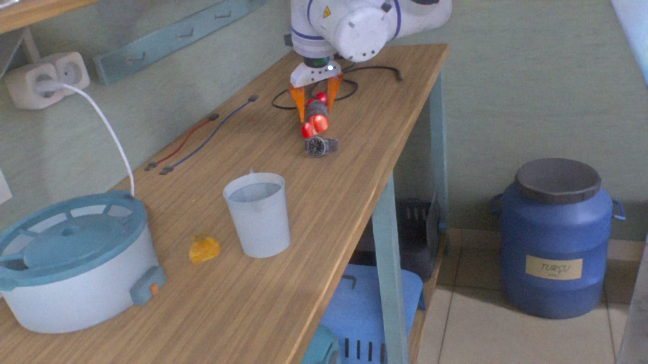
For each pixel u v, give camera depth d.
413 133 1.967
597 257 1.634
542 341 1.658
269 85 1.605
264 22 1.754
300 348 0.671
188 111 1.383
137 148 1.208
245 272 0.805
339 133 1.219
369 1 0.938
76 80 0.992
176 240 0.910
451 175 1.999
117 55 1.109
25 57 0.933
